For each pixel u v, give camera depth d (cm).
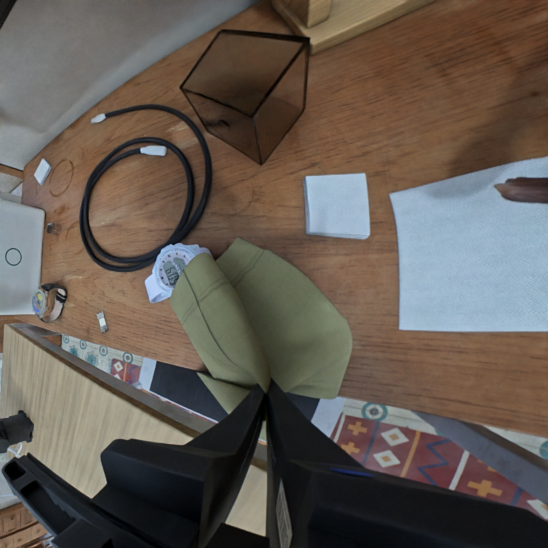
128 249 25.6
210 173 15.4
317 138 6.0
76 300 33.9
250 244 9.7
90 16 13.8
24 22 15.5
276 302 7.3
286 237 10.1
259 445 9.6
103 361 130.2
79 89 27.8
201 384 57.4
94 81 25.5
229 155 13.7
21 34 17.4
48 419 32.6
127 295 25.4
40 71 24.4
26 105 32.6
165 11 10.5
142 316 23.3
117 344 26.1
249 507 6.4
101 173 29.2
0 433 33.7
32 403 37.6
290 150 8.4
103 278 29.2
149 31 14.1
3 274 39.2
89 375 27.1
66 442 28.0
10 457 45.5
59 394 30.7
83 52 20.0
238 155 12.9
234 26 7.9
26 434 35.5
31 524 130.0
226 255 11.1
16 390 43.7
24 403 40.3
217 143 14.6
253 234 12.8
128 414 19.8
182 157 17.8
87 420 25.0
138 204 24.2
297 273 6.4
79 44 18.7
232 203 14.3
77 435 26.2
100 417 23.2
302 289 6.1
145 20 12.6
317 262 7.7
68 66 23.0
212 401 52.4
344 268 5.8
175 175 19.5
